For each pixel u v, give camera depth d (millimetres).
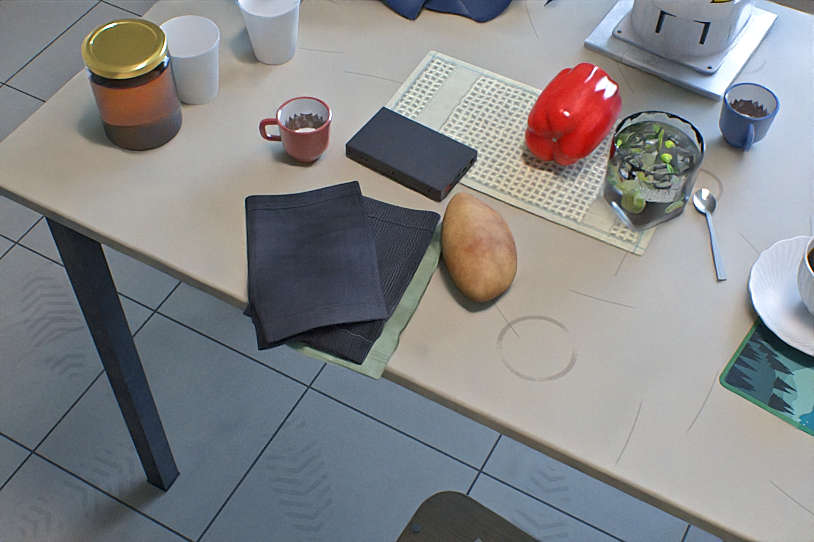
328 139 1133
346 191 1106
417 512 1223
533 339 1009
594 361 994
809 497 909
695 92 1218
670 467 926
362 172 1143
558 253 1074
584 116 1088
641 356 997
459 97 1211
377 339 1001
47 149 1163
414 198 1120
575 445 939
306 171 1143
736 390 973
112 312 1371
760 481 918
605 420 955
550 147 1113
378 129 1155
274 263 1049
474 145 1164
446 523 1215
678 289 1046
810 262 992
